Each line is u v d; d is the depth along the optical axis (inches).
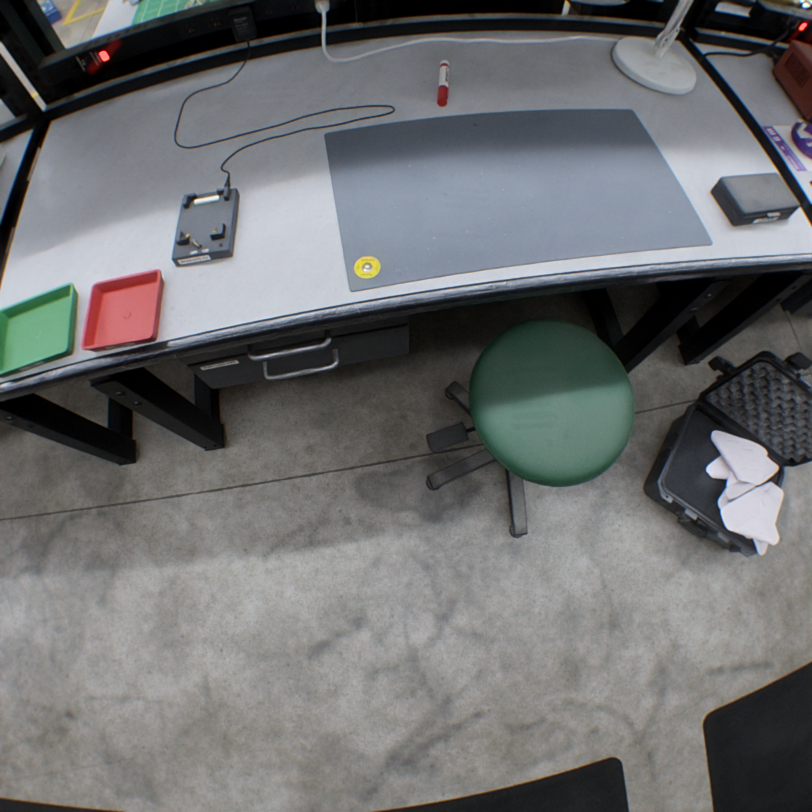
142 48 26.82
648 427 53.20
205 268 24.71
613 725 42.64
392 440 53.06
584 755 41.70
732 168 27.57
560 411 32.61
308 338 29.38
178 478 51.75
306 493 51.26
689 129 28.73
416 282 24.17
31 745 40.74
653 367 55.62
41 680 43.55
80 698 43.19
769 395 40.07
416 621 46.94
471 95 29.16
